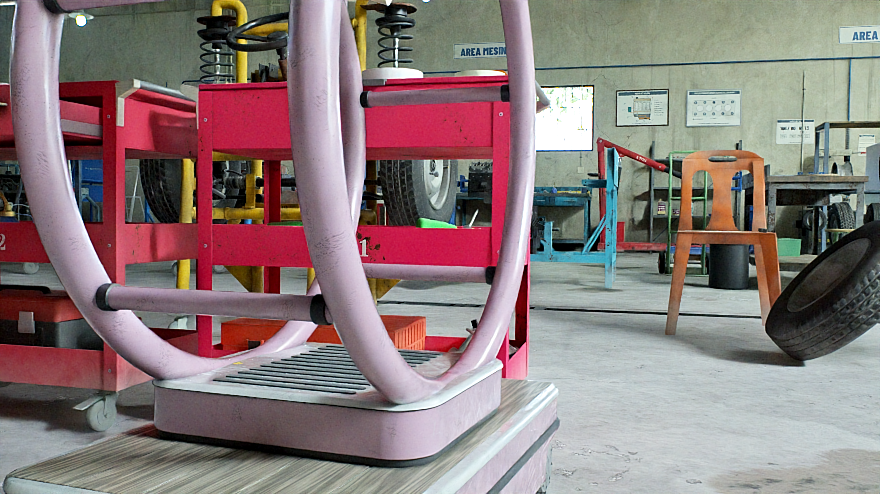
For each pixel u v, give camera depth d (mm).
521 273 1381
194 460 977
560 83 12210
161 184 3348
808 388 2371
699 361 2802
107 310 934
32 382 1835
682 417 2006
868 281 2560
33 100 849
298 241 1758
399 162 3014
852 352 3032
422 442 961
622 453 1692
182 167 3124
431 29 12687
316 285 1456
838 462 1646
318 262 780
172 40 13841
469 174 10302
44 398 2133
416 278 1446
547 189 12272
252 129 1775
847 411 2089
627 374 2553
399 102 1529
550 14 12214
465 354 1205
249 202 3346
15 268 7053
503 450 1109
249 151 1849
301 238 1756
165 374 1056
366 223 3316
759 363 2776
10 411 1990
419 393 956
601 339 3288
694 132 11748
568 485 1485
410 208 3073
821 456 1687
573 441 1779
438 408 982
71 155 2043
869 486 1499
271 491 870
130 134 1800
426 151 1793
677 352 2987
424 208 3096
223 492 865
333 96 740
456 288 5565
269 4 13366
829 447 1754
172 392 1057
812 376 2555
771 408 2113
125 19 14058
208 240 1806
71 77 14372
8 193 6709
